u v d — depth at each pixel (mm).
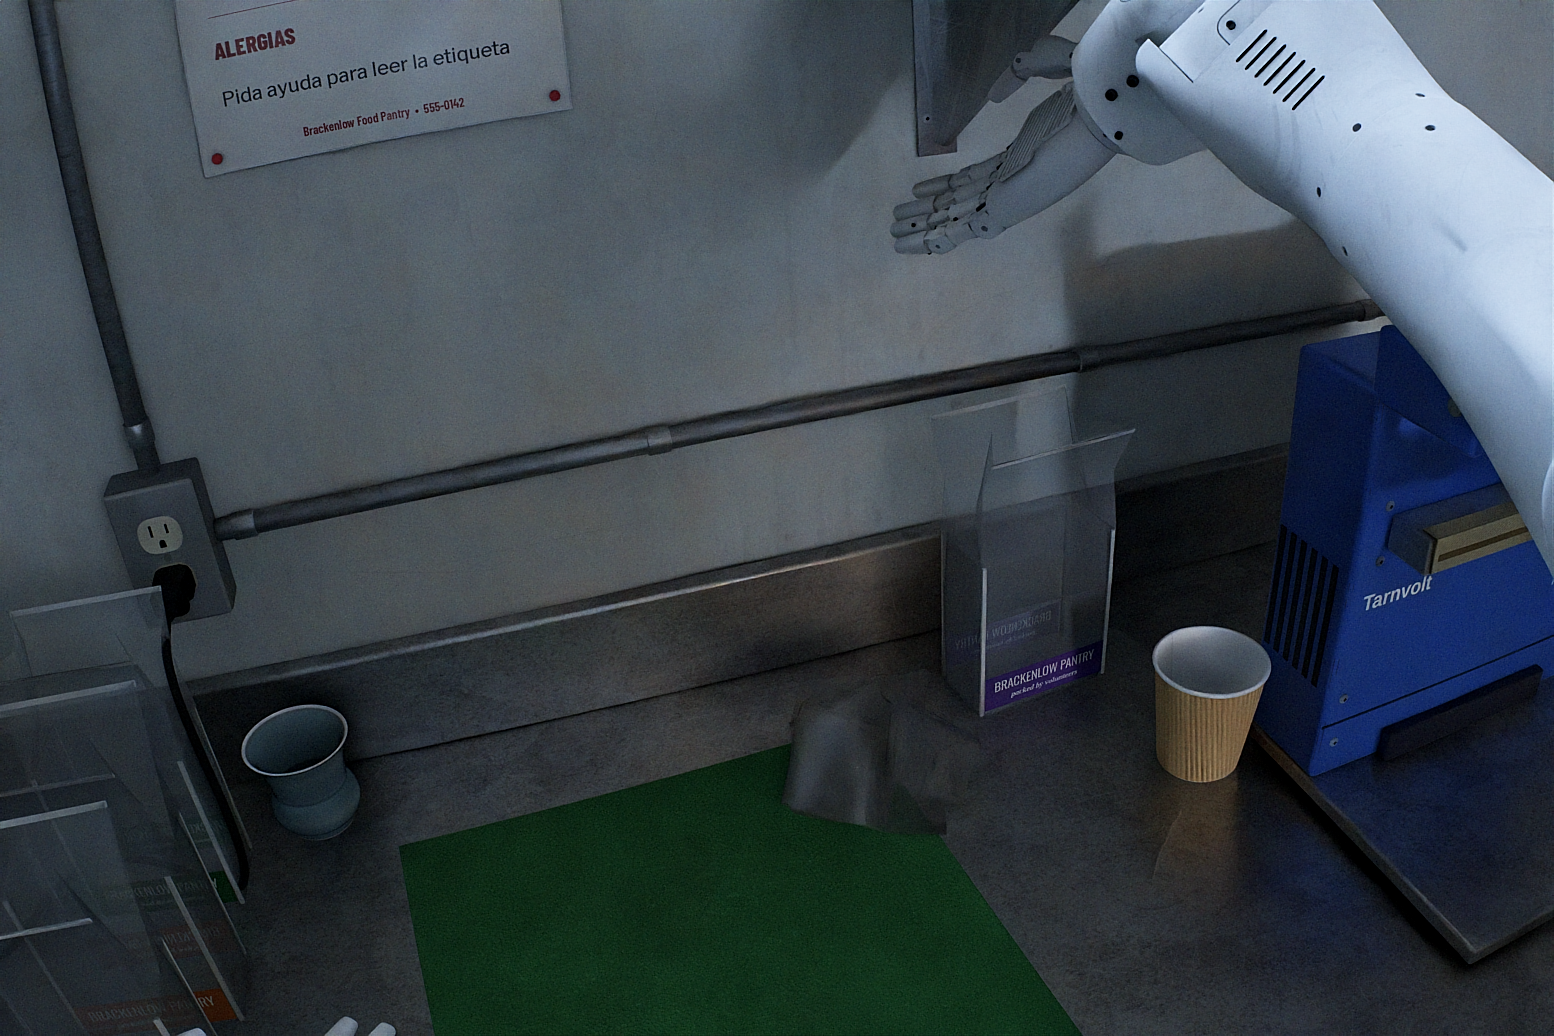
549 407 932
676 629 1024
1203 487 1132
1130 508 1115
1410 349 676
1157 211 1015
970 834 877
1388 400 705
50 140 729
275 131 775
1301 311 1109
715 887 845
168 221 782
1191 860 829
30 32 693
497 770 974
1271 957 741
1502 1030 652
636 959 788
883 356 998
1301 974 724
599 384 936
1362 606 787
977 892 822
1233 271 1065
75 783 610
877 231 949
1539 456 321
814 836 885
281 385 859
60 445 821
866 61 885
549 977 776
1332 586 793
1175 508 1132
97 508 851
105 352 789
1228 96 461
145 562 840
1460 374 361
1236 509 1158
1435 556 727
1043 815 887
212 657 933
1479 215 356
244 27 738
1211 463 1138
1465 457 759
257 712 940
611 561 1005
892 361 1002
